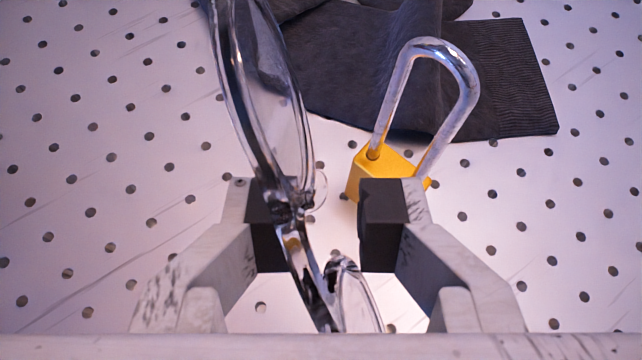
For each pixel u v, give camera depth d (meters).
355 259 0.251
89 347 0.064
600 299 0.249
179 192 0.260
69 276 0.248
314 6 0.300
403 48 0.146
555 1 0.330
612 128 0.291
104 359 0.062
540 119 0.284
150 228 0.252
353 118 0.279
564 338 0.066
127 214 0.254
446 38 0.304
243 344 0.064
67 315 0.233
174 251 0.248
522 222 0.264
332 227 0.257
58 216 0.252
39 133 0.270
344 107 0.280
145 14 0.307
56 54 0.291
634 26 0.324
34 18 0.301
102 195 0.258
